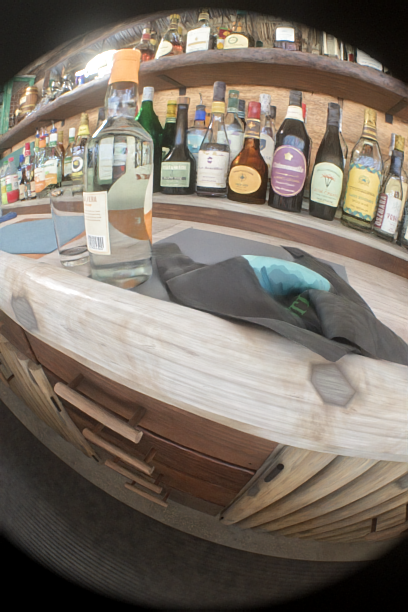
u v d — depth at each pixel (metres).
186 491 0.507
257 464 0.280
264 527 0.504
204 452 0.312
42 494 0.637
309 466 0.216
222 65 0.425
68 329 0.167
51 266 0.218
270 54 0.330
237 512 0.449
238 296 0.215
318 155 0.417
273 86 0.545
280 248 0.445
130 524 0.635
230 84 0.593
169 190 0.570
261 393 0.127
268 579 0.437
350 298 0.293
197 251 0.390
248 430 0.140
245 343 0.142
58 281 0.191
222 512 0.633
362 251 0.450
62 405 0.541
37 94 0.744
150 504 0.732
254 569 0.486
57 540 0.477
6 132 0.742
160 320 0.156
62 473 0.760
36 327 0.179
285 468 0.245
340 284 0.309
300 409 0.121
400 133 0.443
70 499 0.664
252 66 0.409
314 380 0.121
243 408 0.131
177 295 0.208
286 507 0.325
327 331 0.173
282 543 0.581
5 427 0.854
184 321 0.156
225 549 0.574
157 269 0.323
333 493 0.264
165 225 0.540
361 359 0.134
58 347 0.181
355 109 0.478
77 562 0.420
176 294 0.209
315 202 0.473
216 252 0.392
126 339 0.152
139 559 0.504
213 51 0.367
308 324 0.218
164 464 0.430
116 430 0.268
